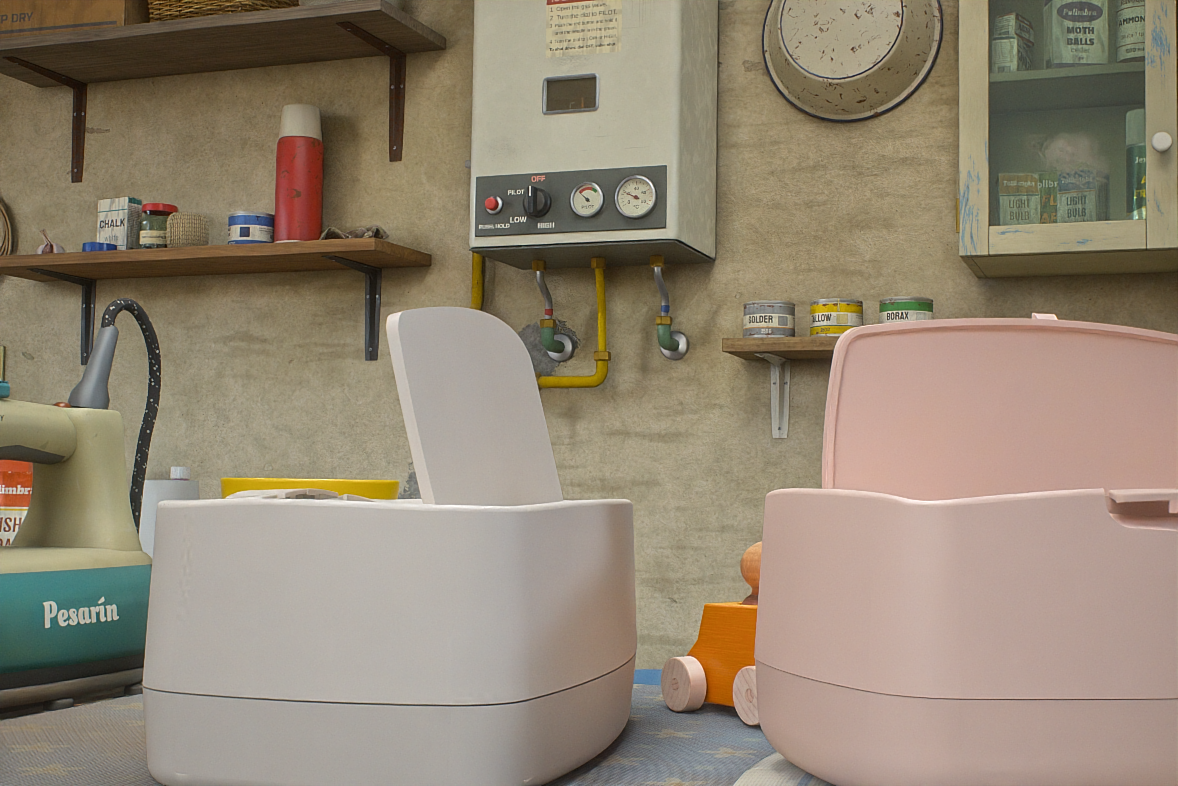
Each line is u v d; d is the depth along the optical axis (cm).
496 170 249.5
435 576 46.3
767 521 54.1
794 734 50.0
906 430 55.2
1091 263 227.4
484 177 249.7
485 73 251.4
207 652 47.4
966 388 55.8
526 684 47.3
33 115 313.5
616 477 264.1
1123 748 45.4
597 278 256.2
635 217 239.0
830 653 47.8
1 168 315.5
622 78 242.8
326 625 46.4
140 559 79.8
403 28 268.2
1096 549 45.7
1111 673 45.3
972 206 222.6
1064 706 45.0
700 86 251.2
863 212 252.1
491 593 46.6
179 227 278.6
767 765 54.5
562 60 246.7
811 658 48.8
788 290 255.7
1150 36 215.5
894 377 54.9
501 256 256.4
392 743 46.0
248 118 295.2
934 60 249.2
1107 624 45.5
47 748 56.2
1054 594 45.3
